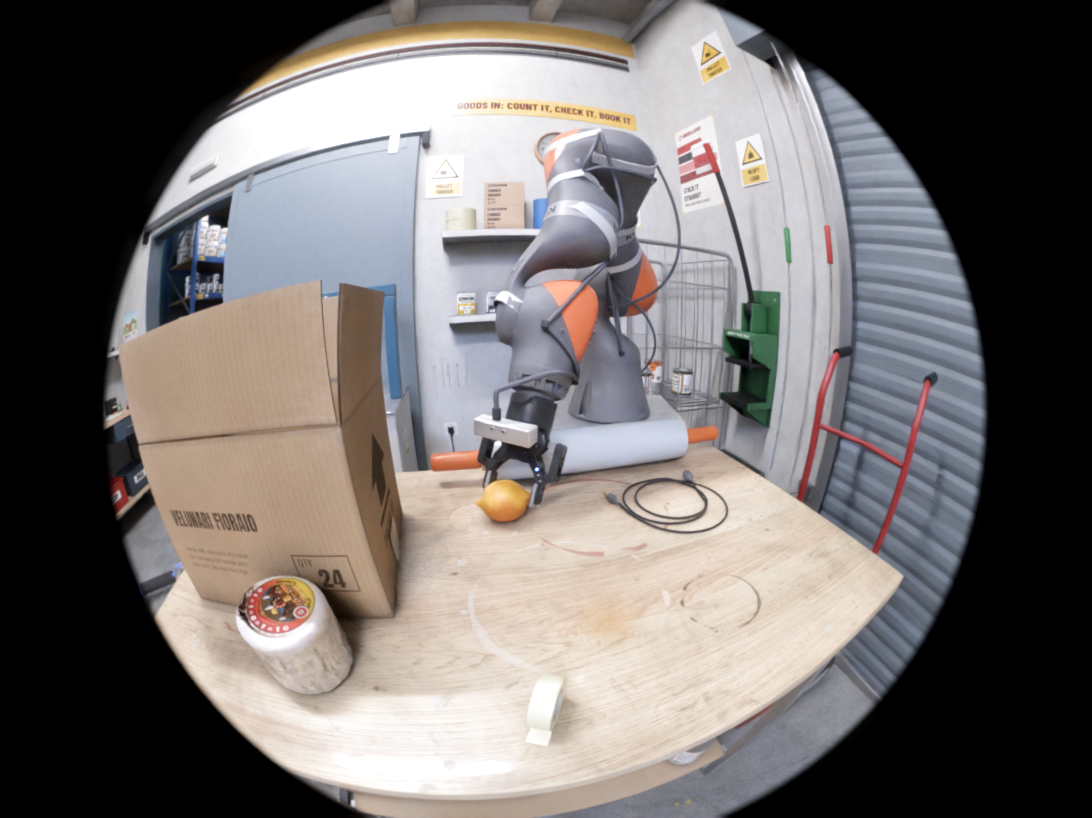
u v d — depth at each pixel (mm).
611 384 989
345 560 318
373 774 148
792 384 1333
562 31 1579
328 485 295
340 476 296
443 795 145
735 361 1497
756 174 1235
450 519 572
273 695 192
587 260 607
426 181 1843
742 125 1180
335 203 1687
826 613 295
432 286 2051
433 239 1969
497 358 2266
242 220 1498
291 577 283
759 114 1034
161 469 224
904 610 568
